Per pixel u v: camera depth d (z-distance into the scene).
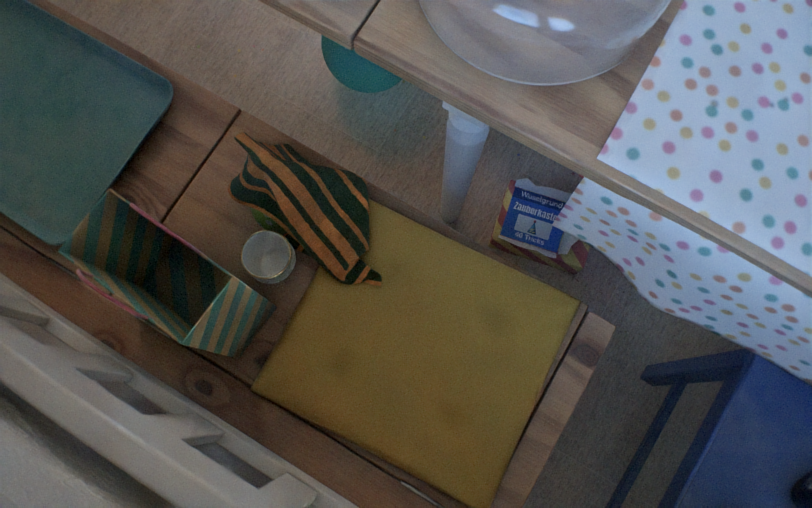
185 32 1.537
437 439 0.844
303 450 0.879
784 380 0.902
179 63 1.519
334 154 1.466
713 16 0.701
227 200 0.960
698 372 1.077
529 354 0.872
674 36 0.695
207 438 0.693
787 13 0.703
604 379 1.351
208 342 0.753
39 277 0.935
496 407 0.854
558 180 1.450
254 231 0.949
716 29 0.697
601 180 0.671
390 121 1.484
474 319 0.884
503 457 0.847
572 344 0.910
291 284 0.931
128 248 0.832
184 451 0.539
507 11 0.703
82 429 0.499
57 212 0.954
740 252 0.647
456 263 0.900
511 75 0.686
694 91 0.680
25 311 0.727
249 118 0.990
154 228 0.860
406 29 0.699
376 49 0.694
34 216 0.953
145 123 0.985
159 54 1.524
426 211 1.435
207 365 0.906
